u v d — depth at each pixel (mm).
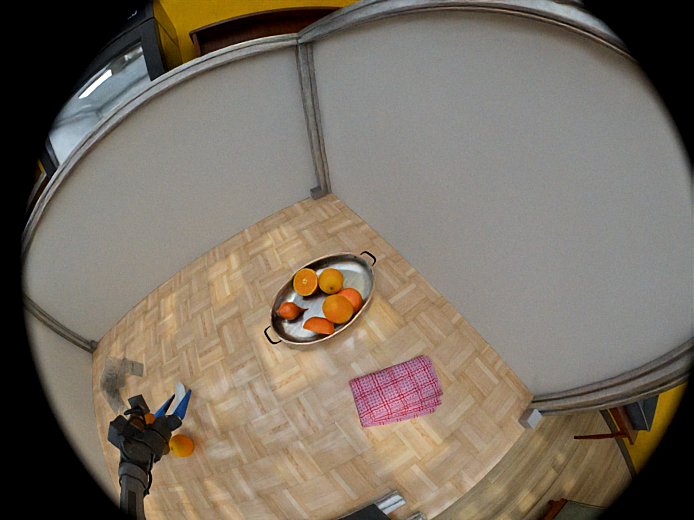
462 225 341
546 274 228
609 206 107
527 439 768
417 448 301
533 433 781
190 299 517
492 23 83
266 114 458
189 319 475
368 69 281
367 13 149
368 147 443
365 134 422
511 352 359
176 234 506
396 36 186
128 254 389
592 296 162
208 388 363
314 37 268
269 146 542
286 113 492
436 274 488
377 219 601
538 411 281
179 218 484
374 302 508
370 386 372
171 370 373
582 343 189
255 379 391
